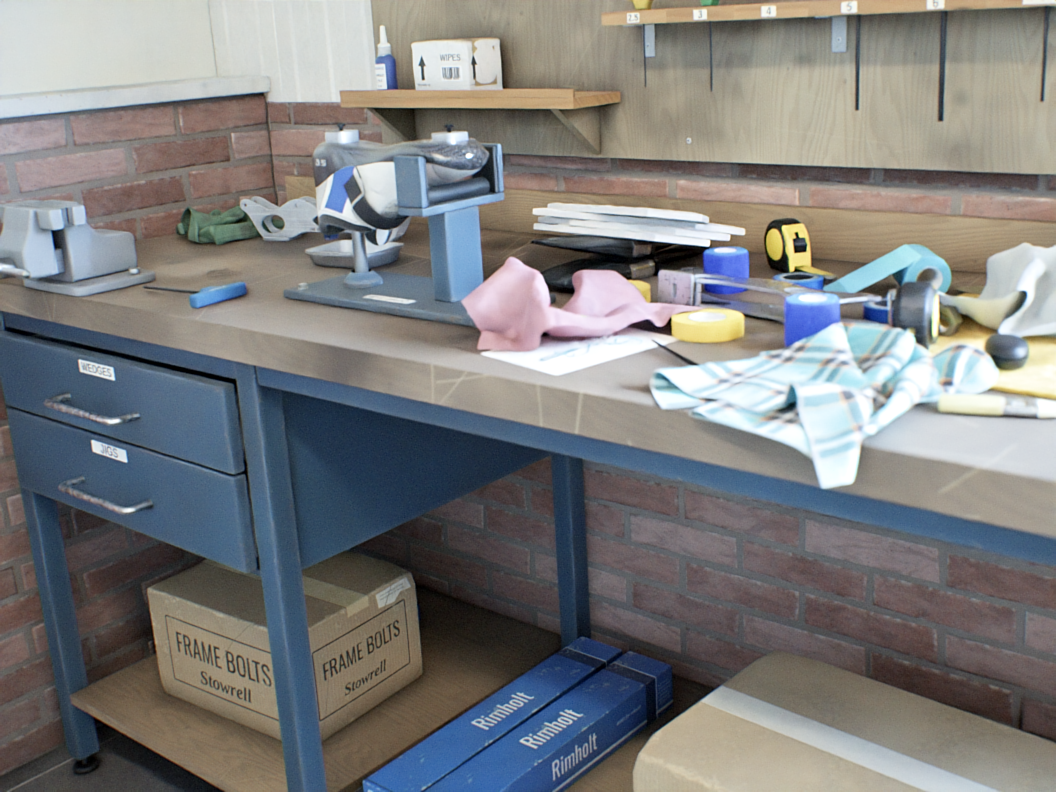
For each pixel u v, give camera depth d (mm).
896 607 1812
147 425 1721
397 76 2150
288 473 1631
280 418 1609
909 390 1056
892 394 1075
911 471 980
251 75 2453
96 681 2223
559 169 2020
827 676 1636
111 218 2225
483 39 1930
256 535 1650
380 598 2032
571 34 1892
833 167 1707
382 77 2067
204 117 2341
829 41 1630
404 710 2042
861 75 1613
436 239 1514
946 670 1788
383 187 1542
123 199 2235
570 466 2105
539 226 1774
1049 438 994
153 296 1718
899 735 1497
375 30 2157
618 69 1853
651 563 2096
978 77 1518
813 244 1730
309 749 1726
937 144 1571
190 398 1635
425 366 1313
